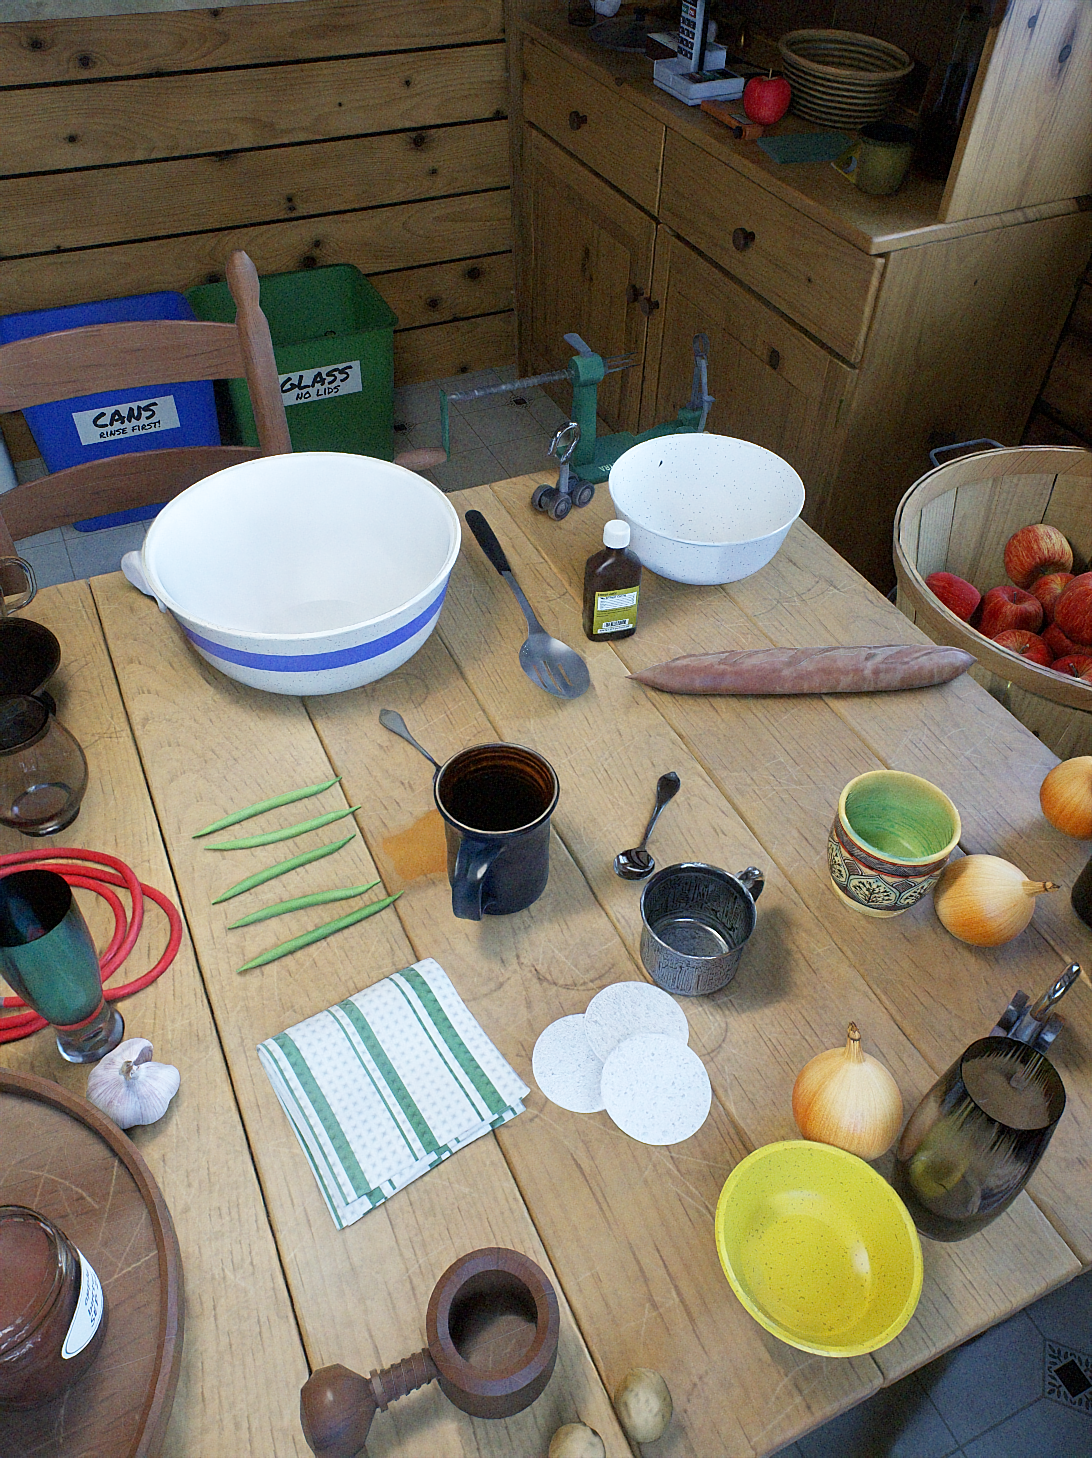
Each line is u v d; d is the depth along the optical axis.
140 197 2.382
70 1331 0.570
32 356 1.116
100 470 1.210
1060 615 1.239
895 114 1.934
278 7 2.266
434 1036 0.778
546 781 0.825
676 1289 0.672
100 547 2.415
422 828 0.919
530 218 2.601
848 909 0.870
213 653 0.943
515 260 2.757
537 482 1.287
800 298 1.774
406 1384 0.604
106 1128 0.680
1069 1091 0.768
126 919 0.845
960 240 1.632
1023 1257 0.691
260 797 0.939
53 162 2.275
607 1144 0.734
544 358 2.765
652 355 2.260
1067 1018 0.808
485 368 3.013
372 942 0.840
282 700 1.023
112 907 0.851
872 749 0.996
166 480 1.248
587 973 0.824
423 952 0.834
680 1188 0.715
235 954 0.830
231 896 0.863
